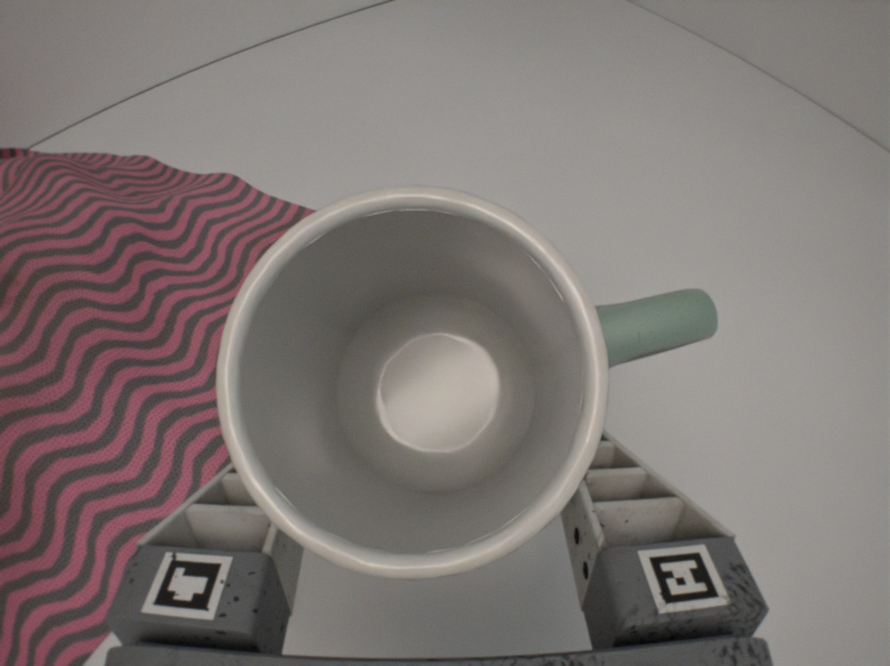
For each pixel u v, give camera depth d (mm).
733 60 481
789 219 348
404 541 113
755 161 386
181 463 253
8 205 288
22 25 372
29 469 217
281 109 443
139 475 243
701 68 470
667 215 352
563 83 451
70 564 223
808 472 245
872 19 354
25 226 262
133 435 247
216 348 299
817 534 227
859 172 381
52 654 203
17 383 220
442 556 101
